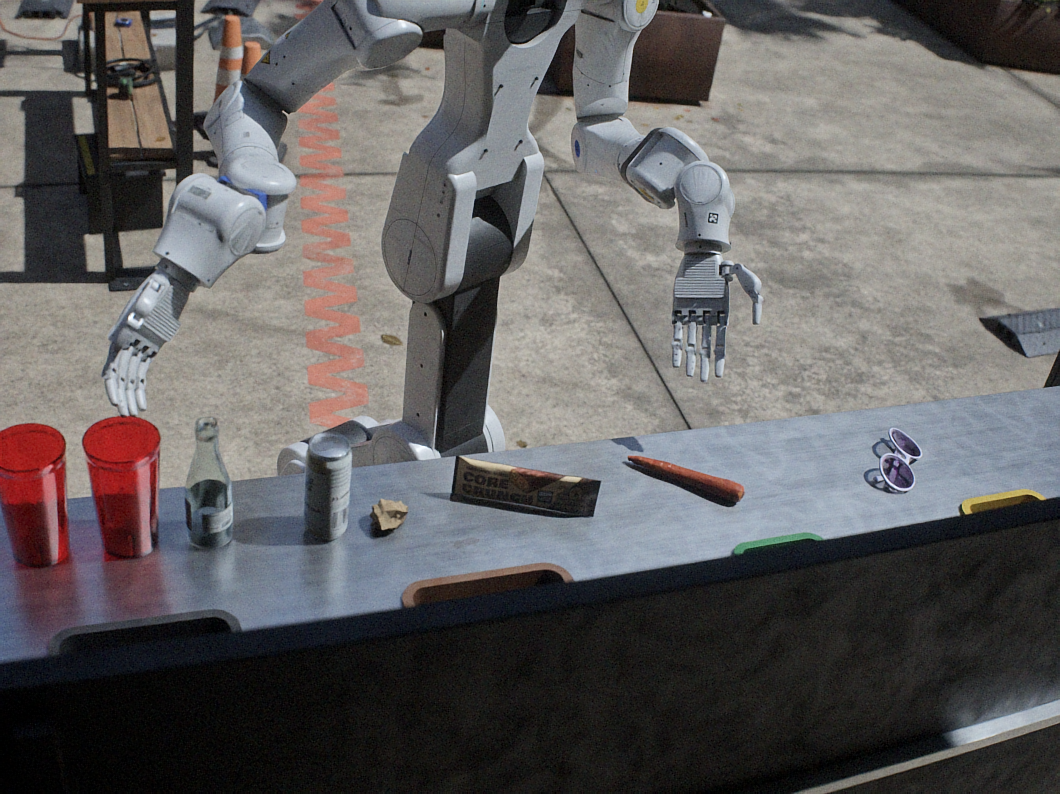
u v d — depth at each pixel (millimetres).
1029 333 4109
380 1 1484
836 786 1235
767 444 1729
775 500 1621
